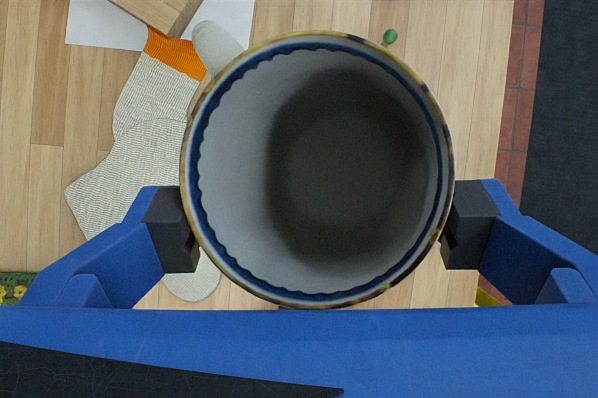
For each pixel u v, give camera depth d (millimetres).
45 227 443
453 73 422
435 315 57
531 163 1257
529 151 1255
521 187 1268
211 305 448
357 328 55
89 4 419
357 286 89
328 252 133
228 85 91
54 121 432
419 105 84
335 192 146
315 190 148
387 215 138
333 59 96
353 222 145
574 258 73
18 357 52
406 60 421
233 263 93
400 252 94
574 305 57
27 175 438
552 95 1234
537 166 1257
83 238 443
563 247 76
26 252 446
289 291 91
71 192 421
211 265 440
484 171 431
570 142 1248
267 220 133
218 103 94
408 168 134
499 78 421
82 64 426
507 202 90
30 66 427
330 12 418
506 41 418
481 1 414
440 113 78
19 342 55
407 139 129
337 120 145
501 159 1261
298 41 86
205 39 92
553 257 76
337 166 146
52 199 440
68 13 421
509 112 1248
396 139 136
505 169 1263
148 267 95
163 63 421
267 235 124
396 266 85
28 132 433
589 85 1230
